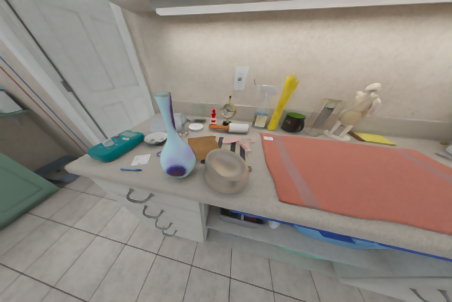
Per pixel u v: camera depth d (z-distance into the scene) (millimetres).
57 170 1441
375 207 292
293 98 618
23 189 1018
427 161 445
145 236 962
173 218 587
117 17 549
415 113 551
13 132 1195
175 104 764
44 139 1401
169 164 295
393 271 505
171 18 519
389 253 525
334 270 743
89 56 1100
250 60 555
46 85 913
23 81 879
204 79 651
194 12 424
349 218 274
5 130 1151
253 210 293
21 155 1262
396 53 448
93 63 1137
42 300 695
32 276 771
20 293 714
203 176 368
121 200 576
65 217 1066
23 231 973
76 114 1108
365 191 331
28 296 706
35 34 805
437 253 240
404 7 383
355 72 505
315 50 488
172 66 643
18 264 815
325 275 803
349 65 495
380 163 431
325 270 742
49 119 1209
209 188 333
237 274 798
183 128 639
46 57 892
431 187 348
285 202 301
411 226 263
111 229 997
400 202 306
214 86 663
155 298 710
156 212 581
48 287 735
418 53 437
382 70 484
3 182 921
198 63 607
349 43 457
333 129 578
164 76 686
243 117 722
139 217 743
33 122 1306
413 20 395
